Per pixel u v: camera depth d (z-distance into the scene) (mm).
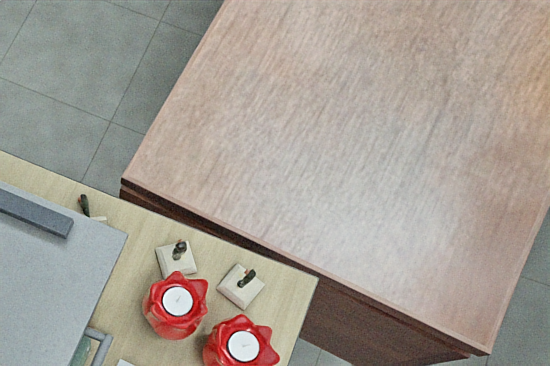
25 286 663
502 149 1024
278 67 1075
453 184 1005
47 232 683
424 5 1113
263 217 987
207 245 799
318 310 1111
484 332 929
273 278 785
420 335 982
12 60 1920
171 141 1031
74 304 656
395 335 1034
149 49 1933
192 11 1978
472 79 1065
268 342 671
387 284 952
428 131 1035
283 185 1005
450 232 979
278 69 1074
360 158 1020
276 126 1039
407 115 1045
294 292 779
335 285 971
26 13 1975
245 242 995
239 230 980
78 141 1833
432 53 1083
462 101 1052
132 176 1010
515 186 1003
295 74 1071
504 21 1099
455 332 928
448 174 1010
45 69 1911
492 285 951
